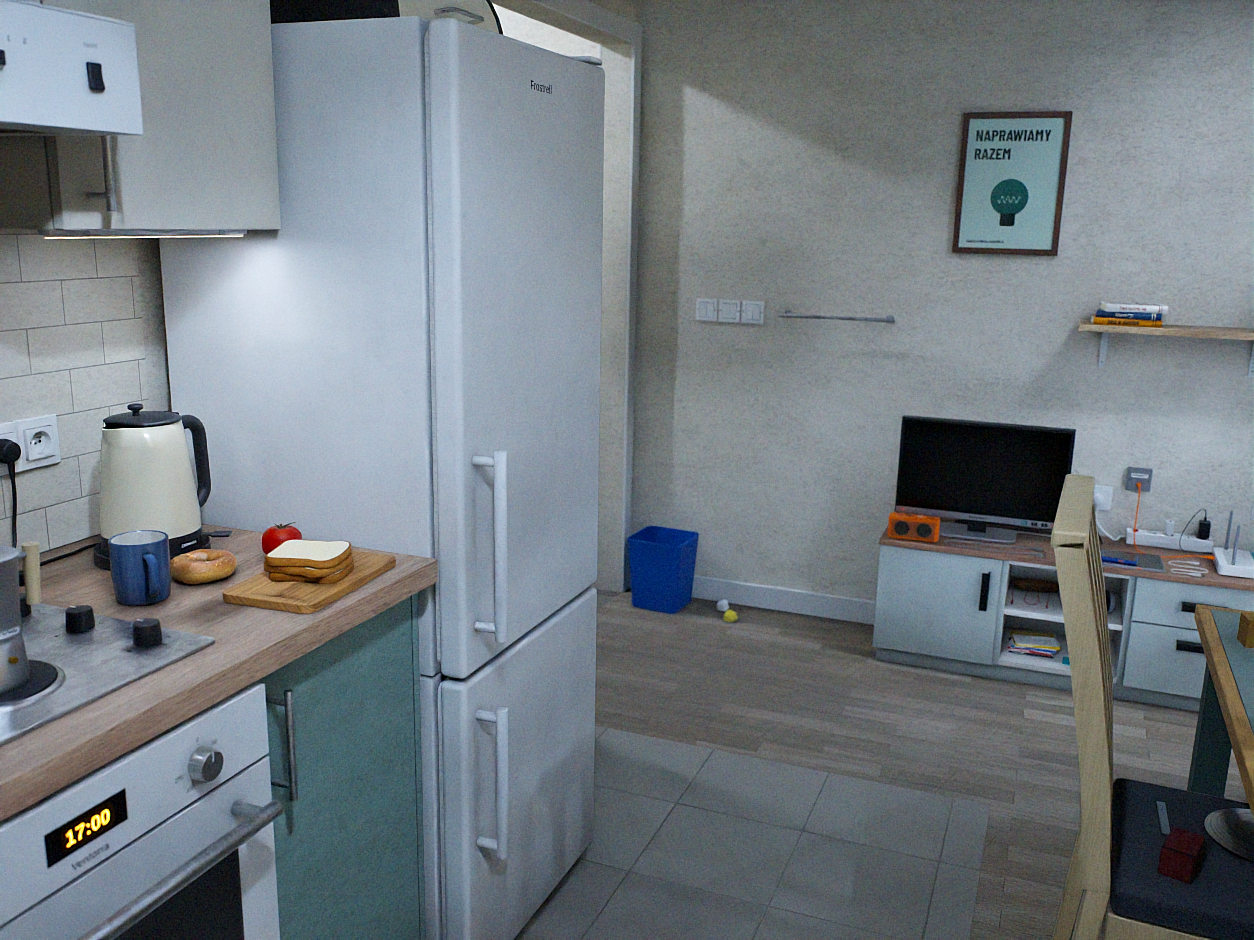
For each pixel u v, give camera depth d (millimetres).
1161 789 2057
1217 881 1770
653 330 4256
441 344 1798
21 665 1307
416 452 1860
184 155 1629
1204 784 2221
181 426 1801
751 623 4143
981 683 3647
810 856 2631
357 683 1753
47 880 1175
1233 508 3628
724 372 4184
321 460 1937
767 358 4110
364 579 1730
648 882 2514
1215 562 3459
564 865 2446
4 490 1773
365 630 1759
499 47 1806
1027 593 3776
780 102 3900
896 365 3939
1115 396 3691
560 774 2370
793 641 3975
